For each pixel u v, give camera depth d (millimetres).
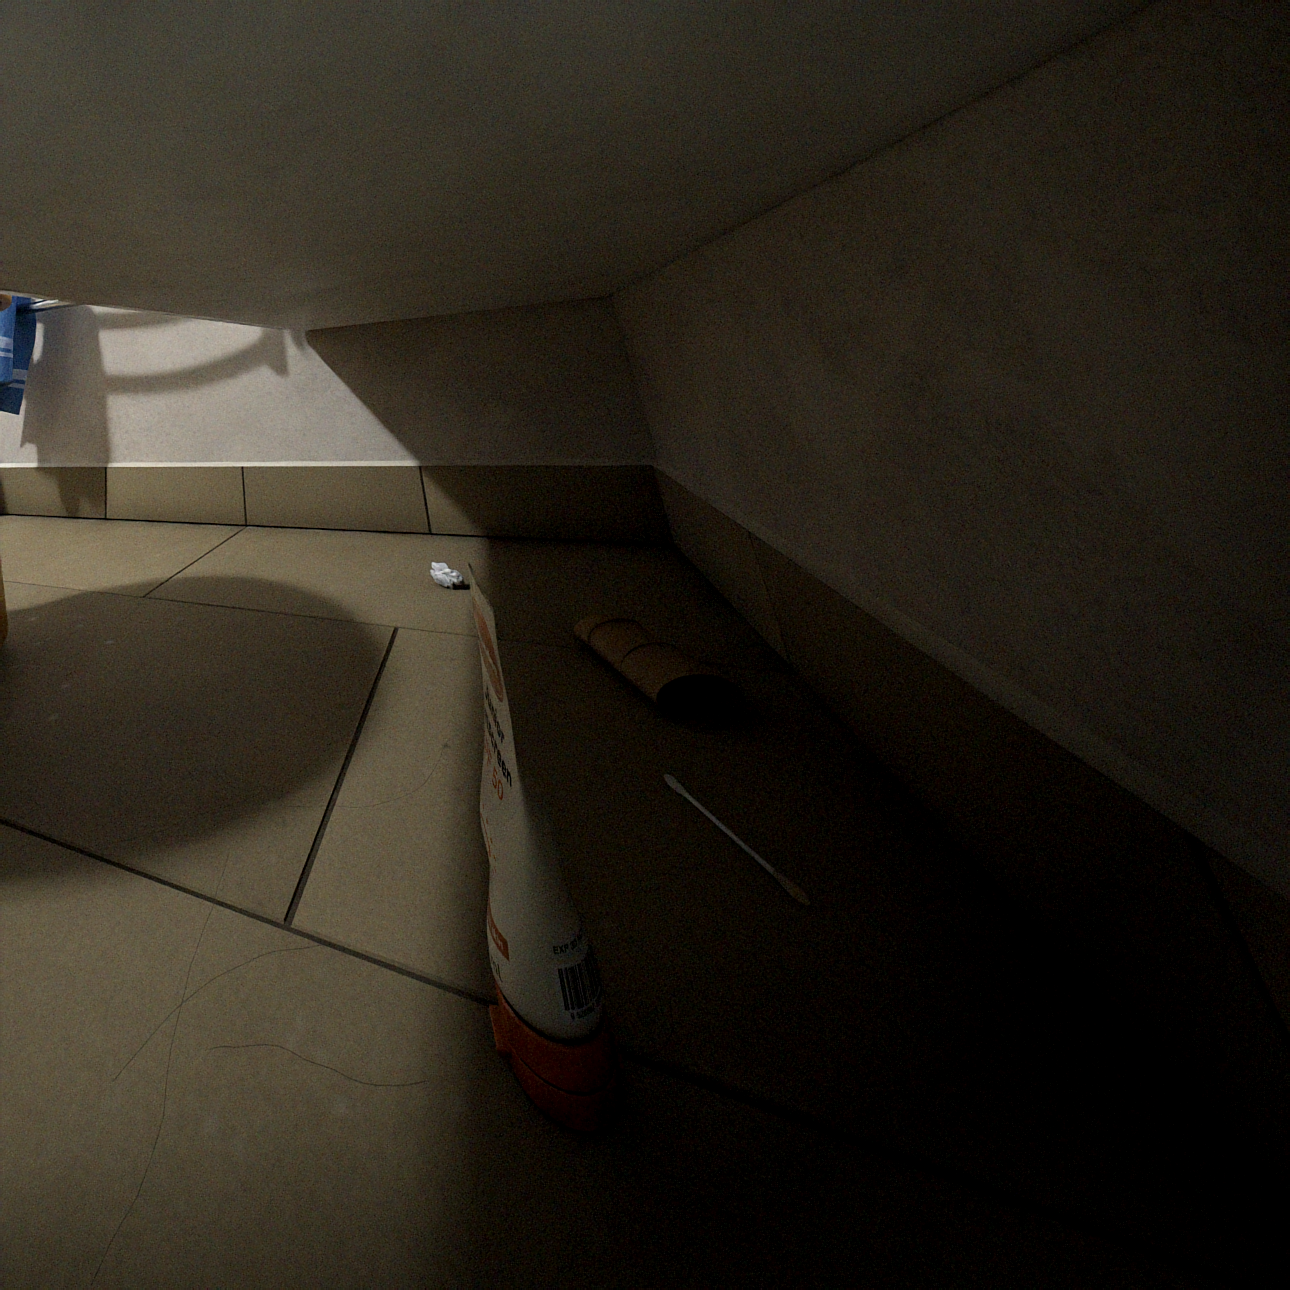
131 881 265
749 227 336
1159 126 132
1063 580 182
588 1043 173
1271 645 132
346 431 855
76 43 111
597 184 233
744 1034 188
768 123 181
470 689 398
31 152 159
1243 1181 149
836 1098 171
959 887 232
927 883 234
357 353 876
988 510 205
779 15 120
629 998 201
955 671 229
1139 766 169
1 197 193
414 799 301
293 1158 167
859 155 221
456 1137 169
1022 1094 169
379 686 411
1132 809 164
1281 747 134
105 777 337
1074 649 183
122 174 181
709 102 161
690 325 471
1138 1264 137
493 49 125
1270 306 120
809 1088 174
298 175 194
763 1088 174
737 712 351
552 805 290
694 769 307
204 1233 154
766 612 413
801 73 148
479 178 213
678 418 560
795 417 330
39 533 939
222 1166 167
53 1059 197
